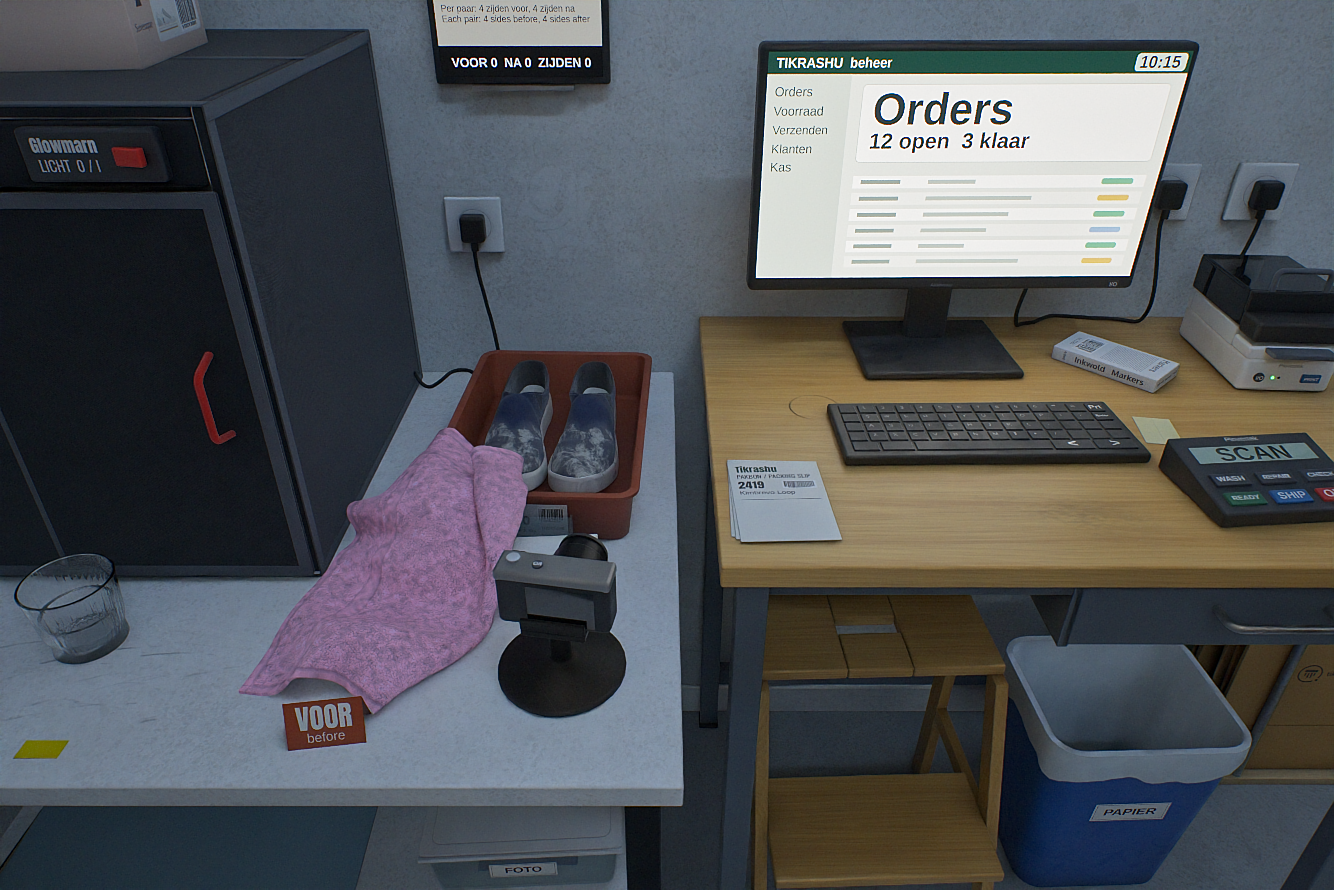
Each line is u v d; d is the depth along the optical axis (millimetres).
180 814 1319
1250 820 1655
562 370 1367
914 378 1228
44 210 793
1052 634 1000
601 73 1215
